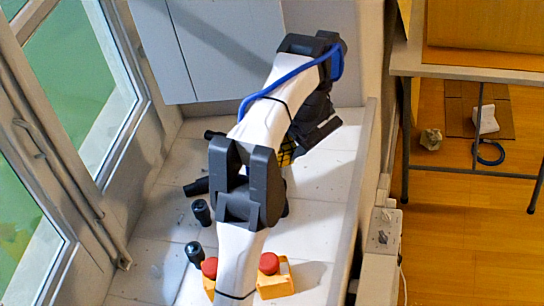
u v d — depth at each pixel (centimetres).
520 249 195.9
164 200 124.4
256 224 77.7
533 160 221.3
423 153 231.7
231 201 78.8
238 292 80.9
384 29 168.5
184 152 133.2
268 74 114.1
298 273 108.1
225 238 80.3
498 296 185.3
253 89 117.4
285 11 116.3
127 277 112.2
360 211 142.1
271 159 74.2
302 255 110.6
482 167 222.8
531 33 153.8
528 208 204.1
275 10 102.3
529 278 187.7
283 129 81.3
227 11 102.9
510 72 155.8
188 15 103.8
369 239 134.0
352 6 114.5
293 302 104.1
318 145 129.0
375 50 147.9
